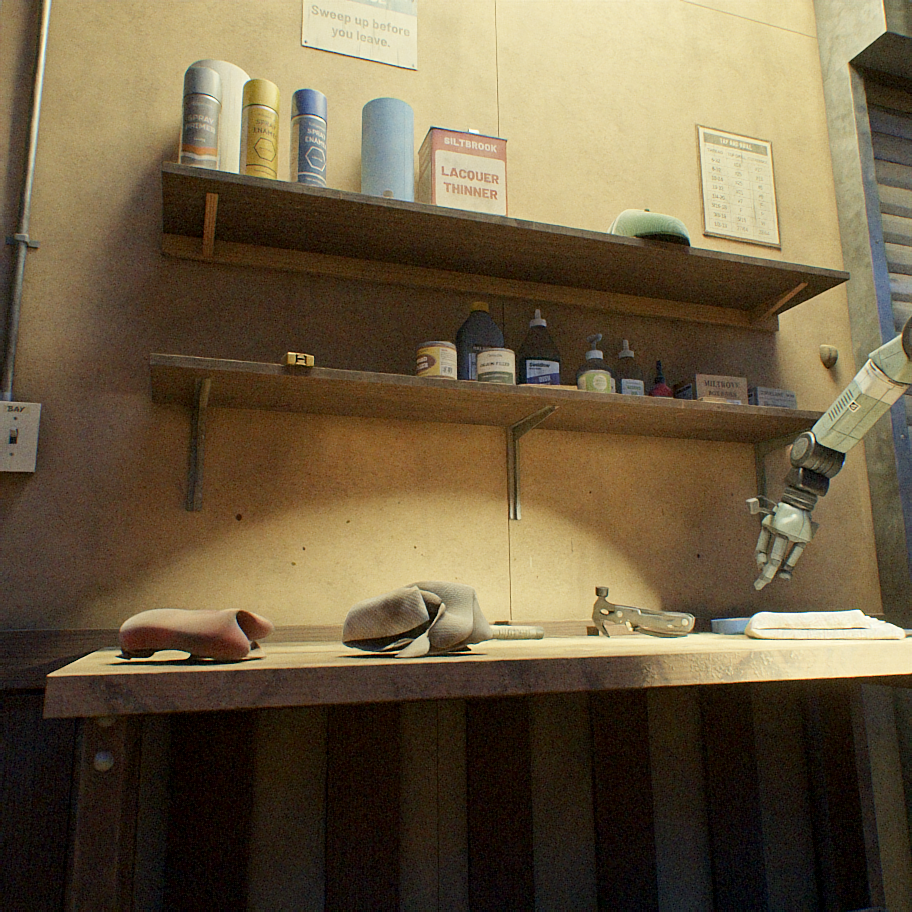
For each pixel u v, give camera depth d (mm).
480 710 1494
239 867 1310
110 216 1457
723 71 2040
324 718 1417
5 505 1313
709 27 2053
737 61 2063
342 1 1702
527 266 1630
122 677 733
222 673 762
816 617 1196
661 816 1596
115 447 1386
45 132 1447
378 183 1522
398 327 1606
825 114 2135
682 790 1622
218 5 1608
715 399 1579
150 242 1473
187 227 1445
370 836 1387
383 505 1526
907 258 2089
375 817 1396
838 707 1665
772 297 1812
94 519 1353
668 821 1599
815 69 2156
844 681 1654
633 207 1861
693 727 1658
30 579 1304
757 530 1806
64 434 1363
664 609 1687
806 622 1199
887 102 2199
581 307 1754
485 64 1798
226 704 758
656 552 1707
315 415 1515
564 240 1517
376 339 1585
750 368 1887
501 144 1627
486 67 1797
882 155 2153
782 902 1650
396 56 1721
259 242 1508
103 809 750
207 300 1488
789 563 1466
